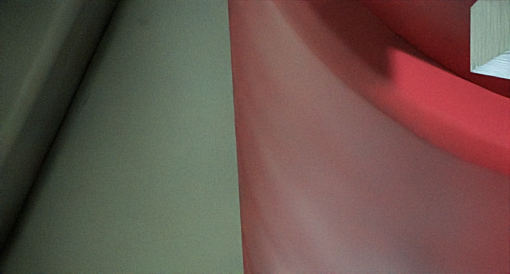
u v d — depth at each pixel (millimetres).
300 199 112
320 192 106
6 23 250
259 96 107
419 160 89
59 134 264
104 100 266
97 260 253
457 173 88
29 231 255
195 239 254
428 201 94
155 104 266
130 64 269
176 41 271
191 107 265
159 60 269
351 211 104
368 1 88
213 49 270
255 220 134
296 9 89
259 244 138
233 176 260
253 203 131
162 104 266
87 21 261
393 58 87
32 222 256
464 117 85
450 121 85
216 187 259
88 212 257
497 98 86
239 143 129
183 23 273
